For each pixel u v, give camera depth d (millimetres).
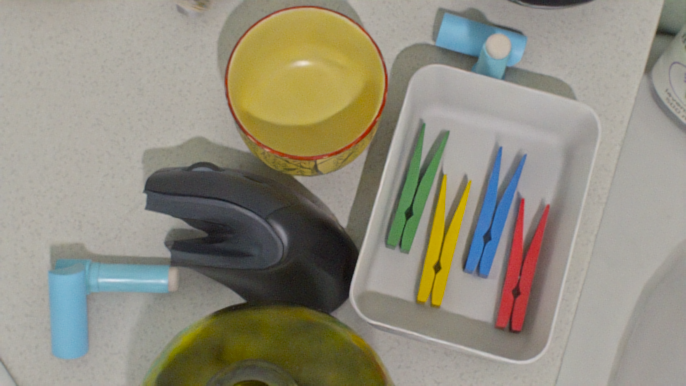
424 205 705
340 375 589
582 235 716
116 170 721
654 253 972
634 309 968
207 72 736
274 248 656
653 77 980
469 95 710
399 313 702
